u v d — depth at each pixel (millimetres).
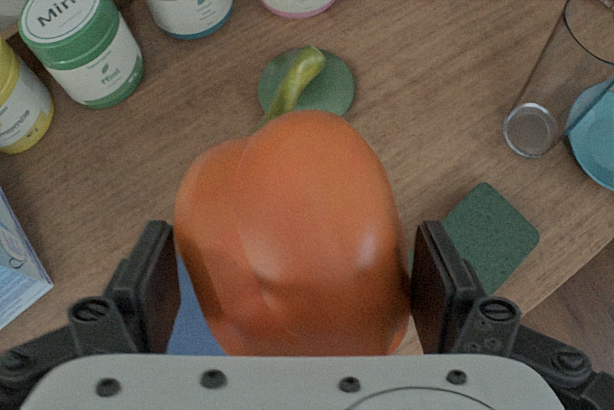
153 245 143
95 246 422
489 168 421
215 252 143
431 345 136
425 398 82
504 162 422
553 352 109
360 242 136
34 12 377
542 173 417
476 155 426
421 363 92
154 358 94
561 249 394
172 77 470
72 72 399
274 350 140
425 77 453
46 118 452
